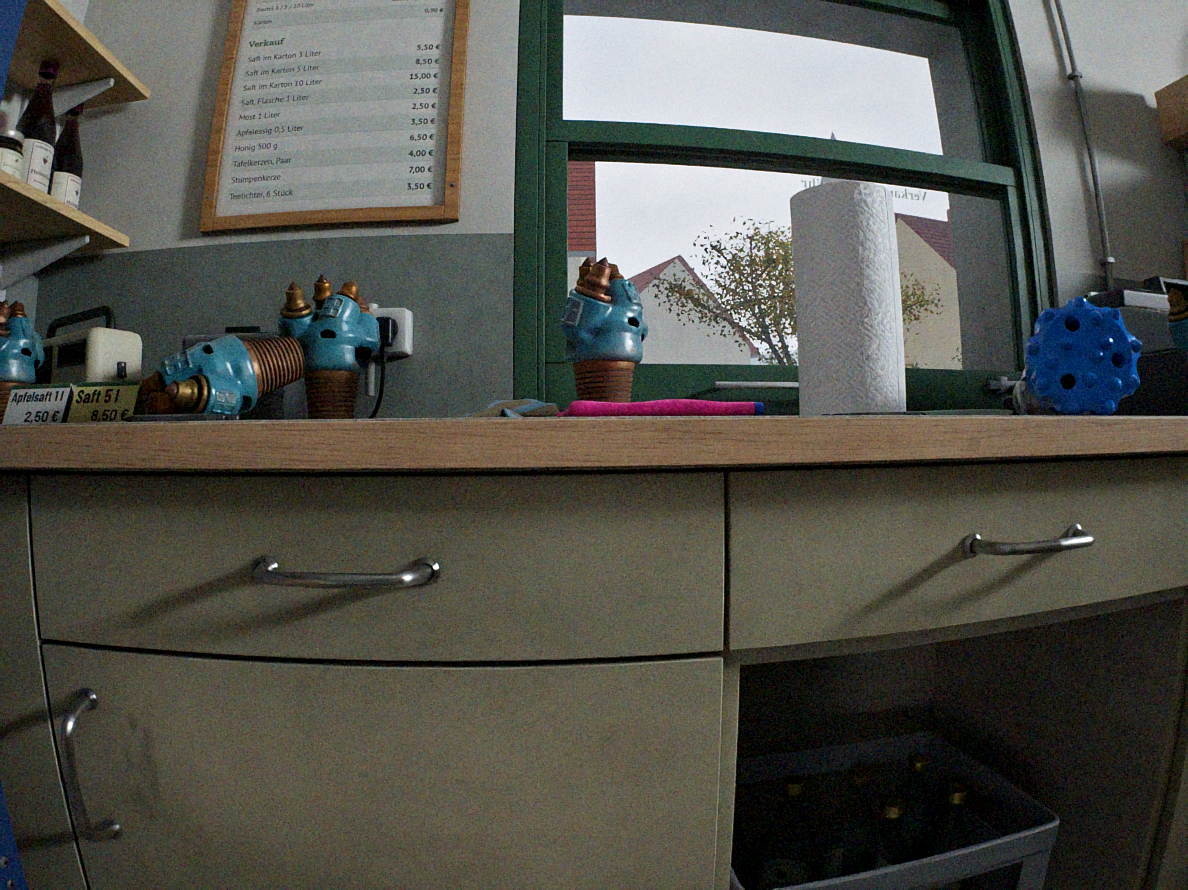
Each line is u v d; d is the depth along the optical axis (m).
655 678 0.500
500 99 1.070
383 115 1.041
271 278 1.026
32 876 0.436
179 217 1.010
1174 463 0.559
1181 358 0.751
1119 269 1.197
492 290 1.063
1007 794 0.679
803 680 1.060
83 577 0.454
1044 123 1.185
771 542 0.511
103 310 0.810
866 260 0.700
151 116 1.004
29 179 0.776
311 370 0.709
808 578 0.513
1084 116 1.176
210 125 1.017
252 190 1.016
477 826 0.483
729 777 0.523
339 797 0.472
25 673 0.445
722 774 0.523
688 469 0.524
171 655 0.465
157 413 0.617
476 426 0.461
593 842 0.492
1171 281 0.945
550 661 0.505
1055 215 1.180
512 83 1.072
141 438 0.435
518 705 0.489
